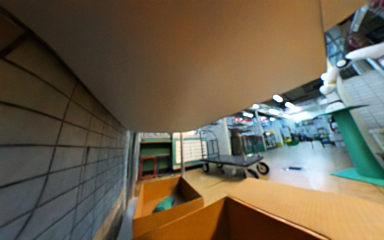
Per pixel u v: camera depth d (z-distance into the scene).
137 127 0.468
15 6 0.057
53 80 0.123
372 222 0.112
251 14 0.076
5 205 0.090
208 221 0.216
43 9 0.057
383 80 0.903
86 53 0.092
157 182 0.618
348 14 0.152
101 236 0.273
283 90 0.218
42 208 0.116
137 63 0.118
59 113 0.140
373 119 0.935
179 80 0.160
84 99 0.205
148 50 0.103
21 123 0.093
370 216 0.118
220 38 0.097
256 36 0.096
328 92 1.049
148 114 0.304
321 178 0.942
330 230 0.112
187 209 0.343
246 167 1.240
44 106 0.114
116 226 0.429
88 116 0.227
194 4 0.068
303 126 7.104
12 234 0.098
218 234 0.219
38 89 0.105
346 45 1.344
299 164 1.588
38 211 0.112
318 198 0.168
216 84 0.180
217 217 0.232
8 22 0.084
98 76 0.128
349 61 0.854
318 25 0.082
